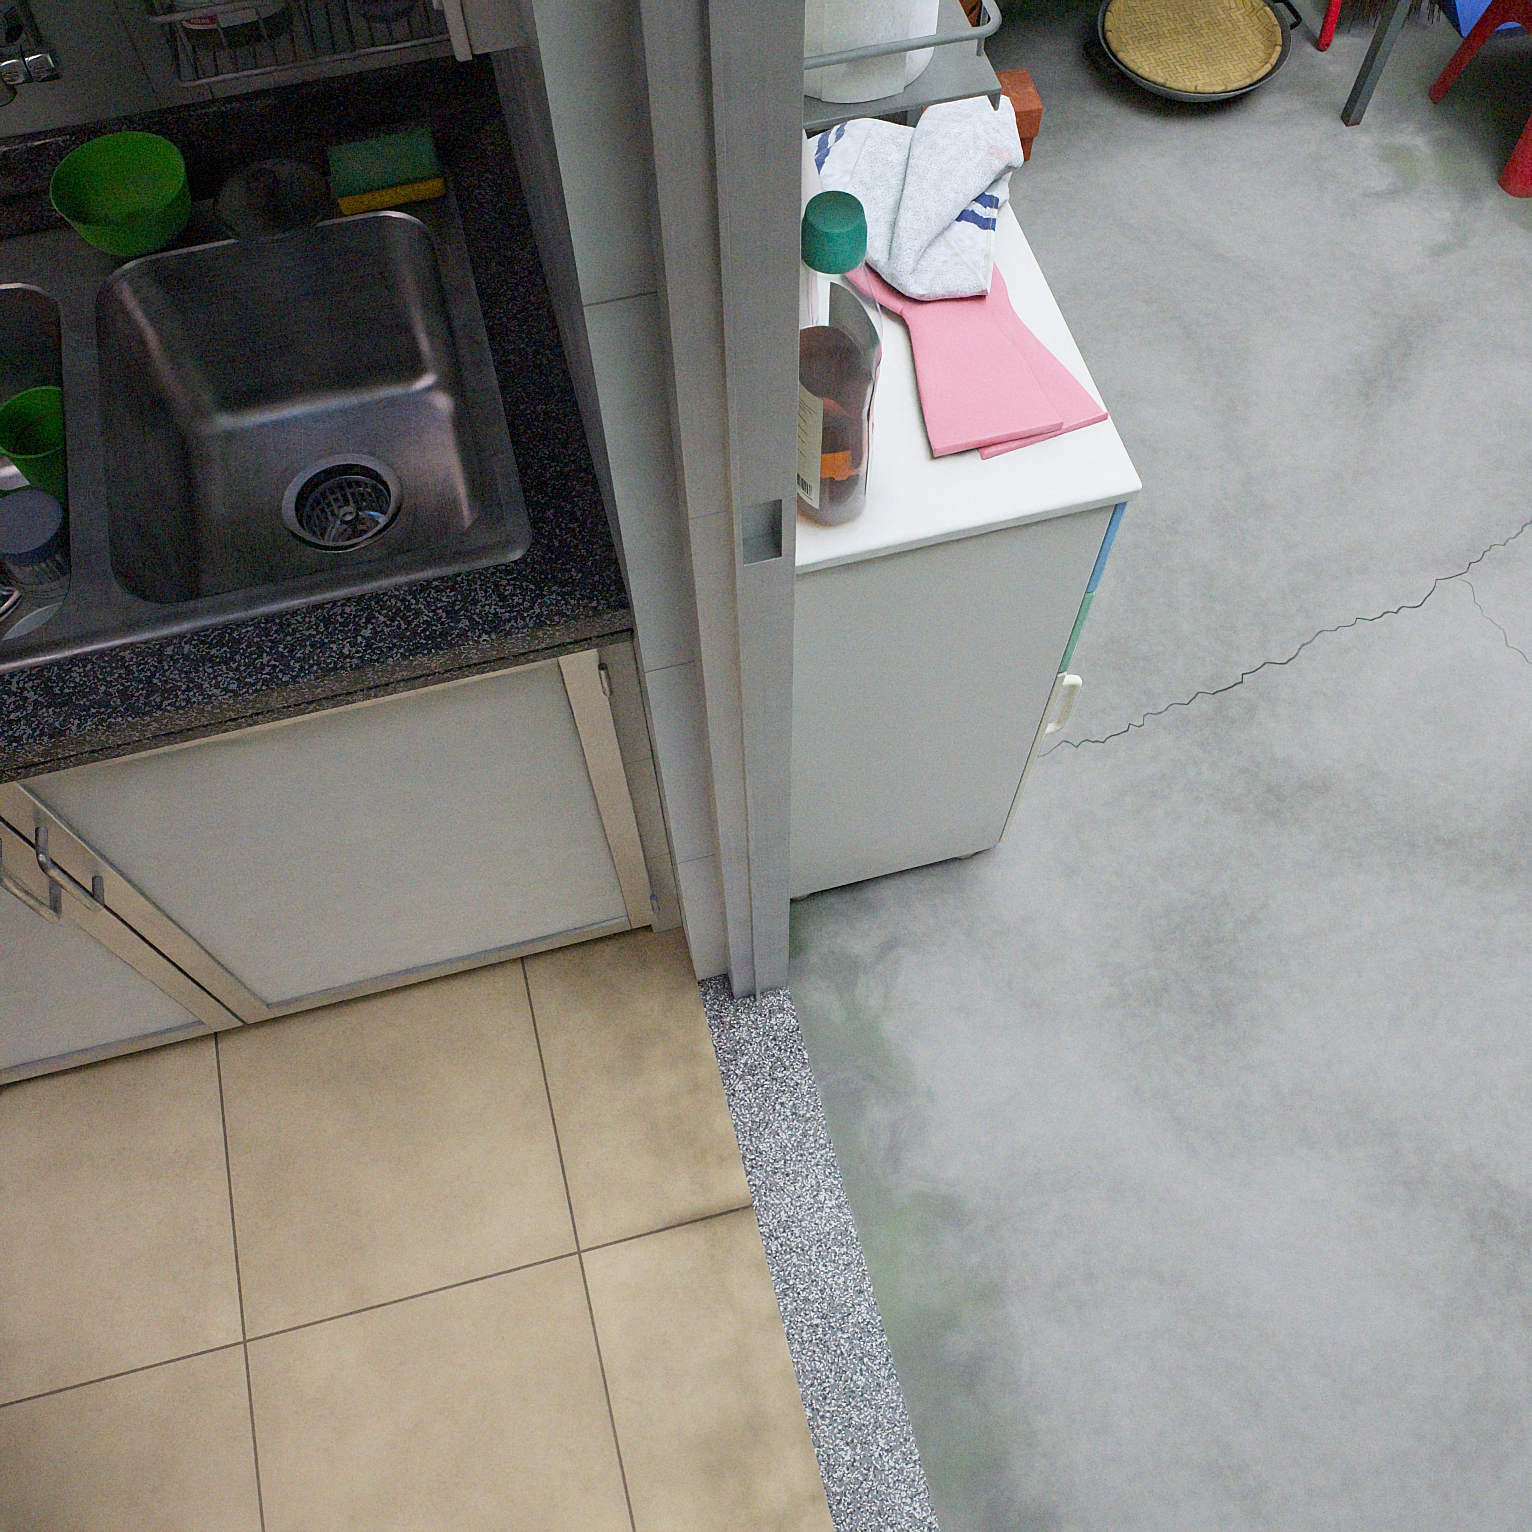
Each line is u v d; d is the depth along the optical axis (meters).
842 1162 1.746
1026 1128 1.763
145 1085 1.794
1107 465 1.197
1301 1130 1.759
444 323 1.391
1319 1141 1.753
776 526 0.965
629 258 0.756
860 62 0.792
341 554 1.386
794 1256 1.698
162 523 1.278
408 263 1.351
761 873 1.477
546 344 1.234
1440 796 1.961
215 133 1.319
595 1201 1.728
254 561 1.382
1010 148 1.286
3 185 1.308
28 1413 1.625
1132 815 1.951
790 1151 1.753
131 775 1.191
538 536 1.144
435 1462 1.601
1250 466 2.215
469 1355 1.651
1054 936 1.874
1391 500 2.184
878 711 1.441
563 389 1.211
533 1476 1.594
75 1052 1.689
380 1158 1.752
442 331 1.408
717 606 1.008
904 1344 1.653
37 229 1.302
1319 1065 1.795
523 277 1.269
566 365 1.223
